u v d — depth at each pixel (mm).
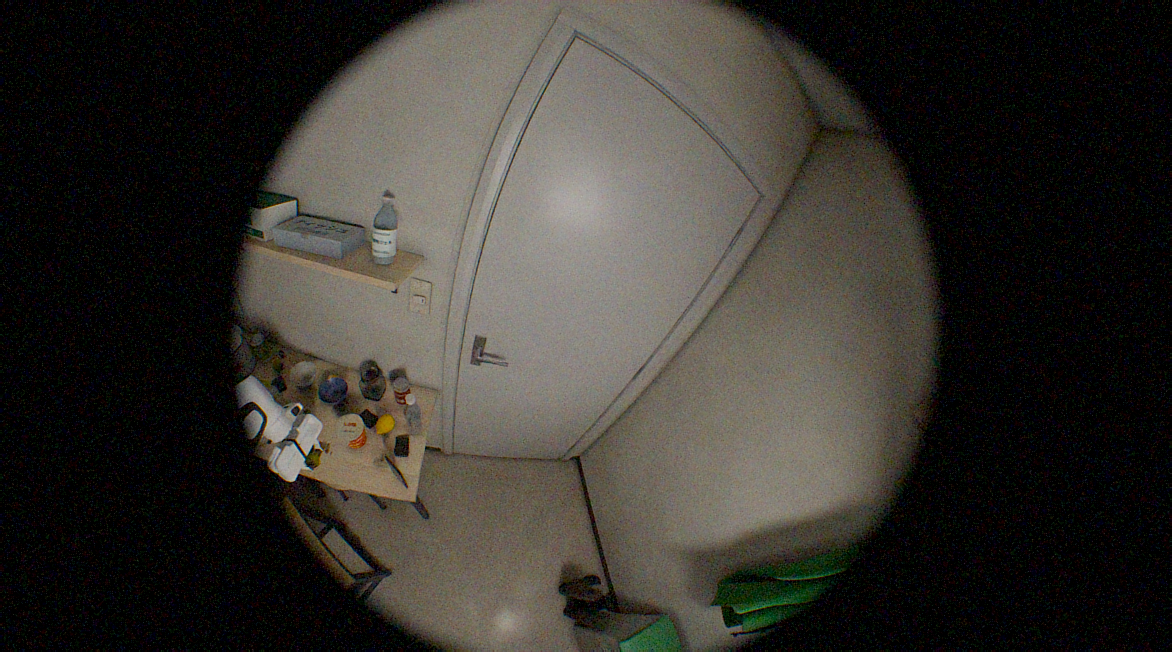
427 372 764
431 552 683
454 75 279
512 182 478
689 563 595
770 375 624
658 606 579
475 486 1107
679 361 1018
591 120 422
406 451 563
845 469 323
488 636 446
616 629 489
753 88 379
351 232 357
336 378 540
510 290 658
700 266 767
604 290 739
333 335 548
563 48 289
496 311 689
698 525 650
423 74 252
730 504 586
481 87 316
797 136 481
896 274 290
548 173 485
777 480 486
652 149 491
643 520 888
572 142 449
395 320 602
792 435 499
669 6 226
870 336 354
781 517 421
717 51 310
